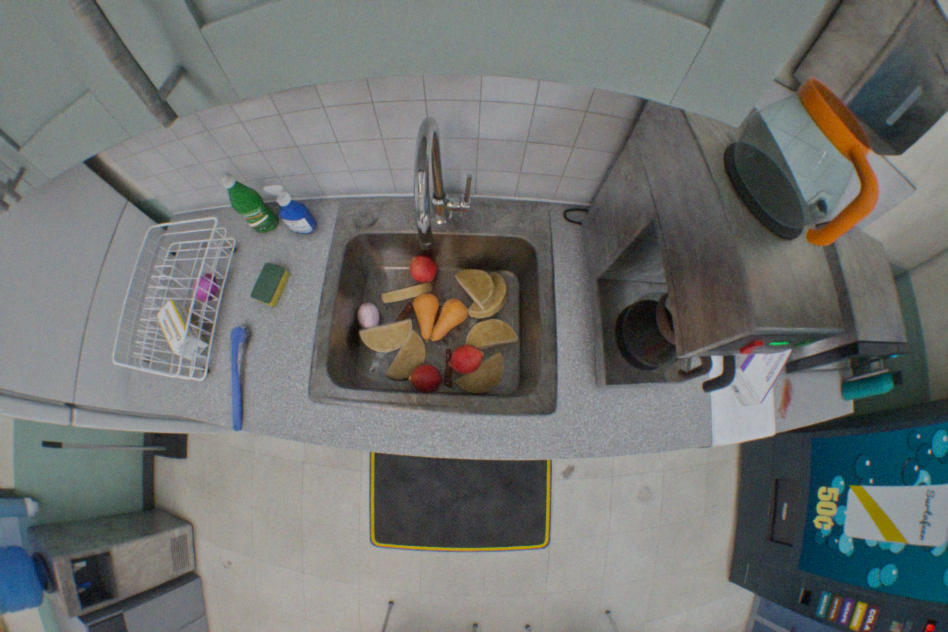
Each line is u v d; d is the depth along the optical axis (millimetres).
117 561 732
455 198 745
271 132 595
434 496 1427
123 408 690
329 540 1363
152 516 1199
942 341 440
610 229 616
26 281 354
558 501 1417
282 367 706
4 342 288
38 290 395
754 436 630
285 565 1309
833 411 627
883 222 519
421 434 665
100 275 610
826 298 257
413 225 801
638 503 1392
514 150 661
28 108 103
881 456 501
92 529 753
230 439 1501
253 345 721
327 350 716
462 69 183
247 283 768
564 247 783
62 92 116
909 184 319
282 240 801
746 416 648
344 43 160
